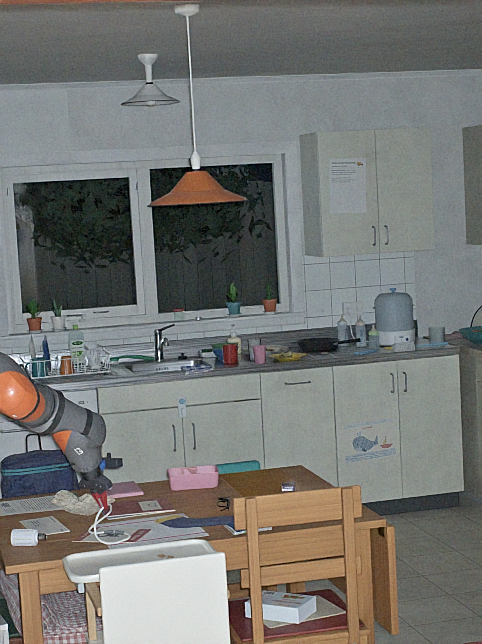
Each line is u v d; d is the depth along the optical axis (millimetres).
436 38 5727
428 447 7037
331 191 7044
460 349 7088
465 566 6088
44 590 3921
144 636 3422
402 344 6971
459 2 4574
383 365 6927
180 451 6683
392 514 7104
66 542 4063
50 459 4882
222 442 6736
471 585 5802
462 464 7098
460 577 5926
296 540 4114
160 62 6119
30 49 5293
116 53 5622
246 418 6758
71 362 6620
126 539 4024
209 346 7270
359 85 7377
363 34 5412
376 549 4252
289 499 3922
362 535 4161
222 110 7188
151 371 7079
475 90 7561
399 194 7148
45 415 3749
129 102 5678
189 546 3902
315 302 7418
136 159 7081
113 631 3399
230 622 4127
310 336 7417
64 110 6967
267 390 6773
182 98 7124
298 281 7378
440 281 7613
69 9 4221
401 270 7535
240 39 5348
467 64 7168
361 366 6895
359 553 4164
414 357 6954
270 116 7261
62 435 3932
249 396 6751
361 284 7479
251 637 3966
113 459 4057
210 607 3462
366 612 4189
